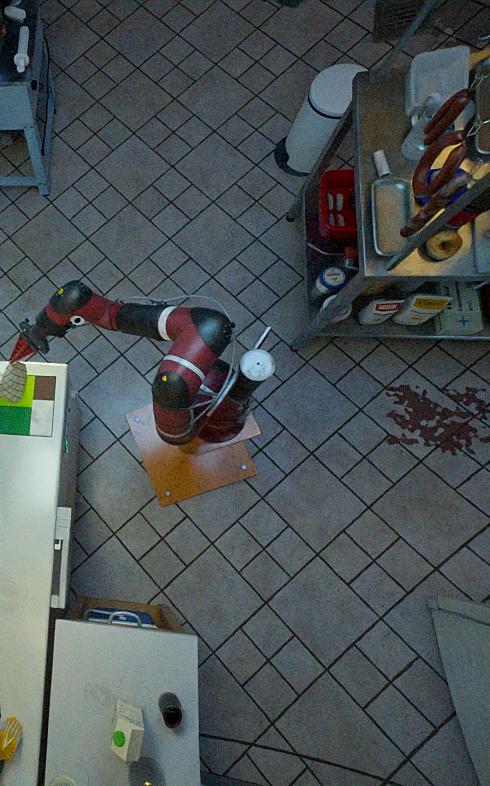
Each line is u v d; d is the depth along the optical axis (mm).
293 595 2393
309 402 2602
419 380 2571
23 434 1841
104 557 2527
